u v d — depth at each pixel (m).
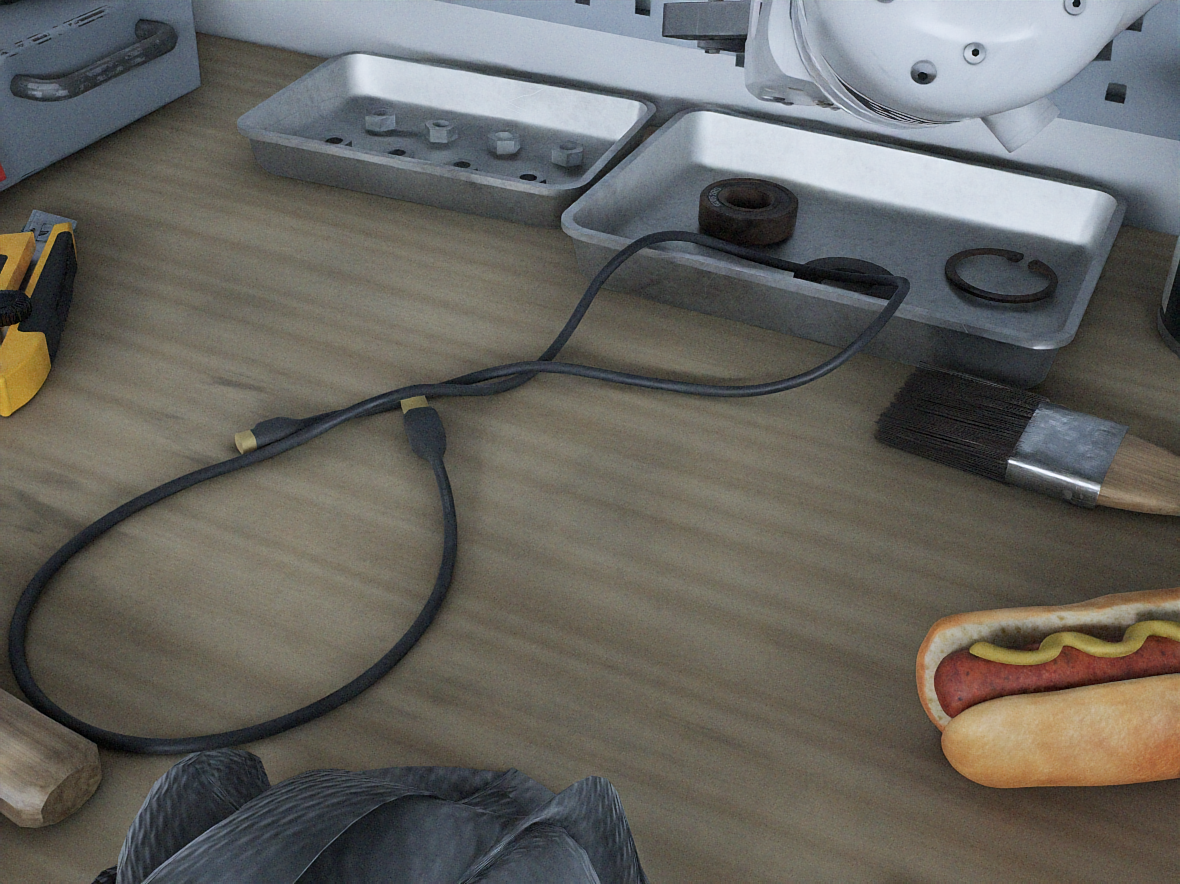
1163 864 0.466
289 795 0.402
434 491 0.616
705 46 0.583
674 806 0.481
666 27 0.568
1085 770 0.467
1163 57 0.768
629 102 0.890
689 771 0.493
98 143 0.890
